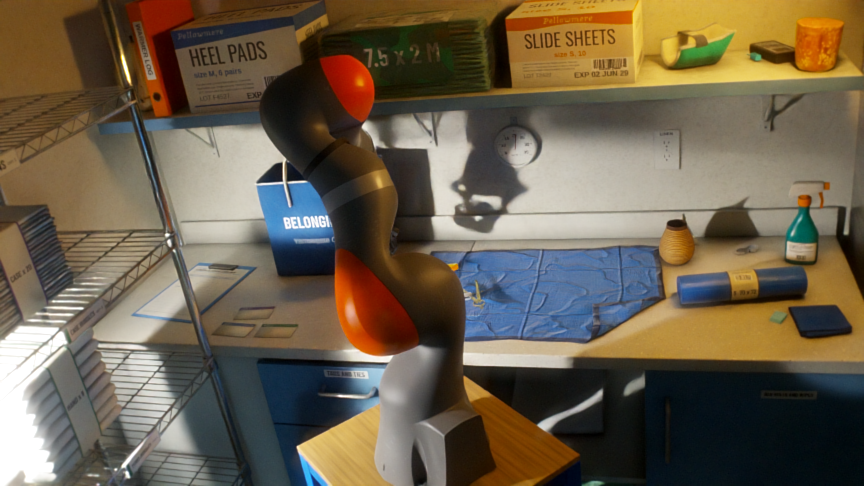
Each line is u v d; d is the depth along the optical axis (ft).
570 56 6.042
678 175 7.132
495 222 7.741
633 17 5.803
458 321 4.831
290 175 7.840
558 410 7.231
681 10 6.495
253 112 6.812
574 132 7.203
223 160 8.293
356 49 6.396
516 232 7.731
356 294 4.550
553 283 6.875
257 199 8.403
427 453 4.924
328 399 6.715
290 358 6.570
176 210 8.744
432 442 4.870
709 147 6.946
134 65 7.443
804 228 6.419
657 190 7.246
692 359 5.618
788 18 6.301
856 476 5.747
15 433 4.914
